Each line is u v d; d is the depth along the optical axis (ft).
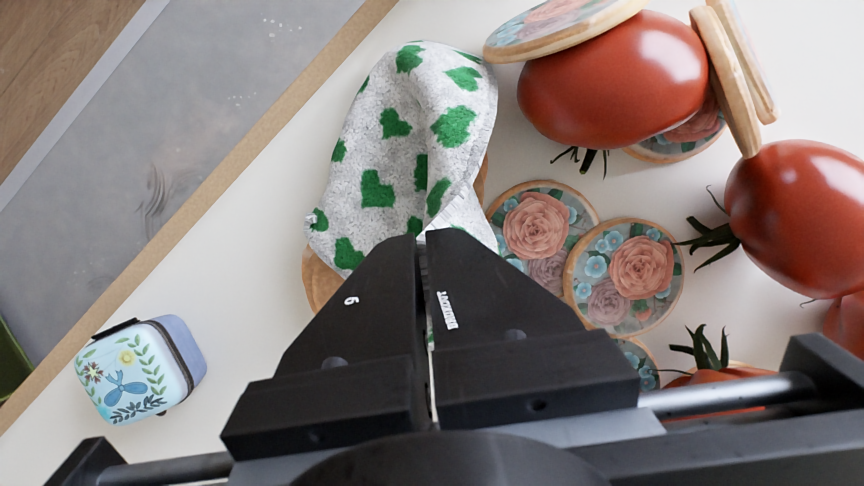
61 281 3.399
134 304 0.816
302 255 0.744
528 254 0.740
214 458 0.232
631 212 0.747
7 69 3.126
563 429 0.193
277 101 0.738
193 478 0.229
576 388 0.189
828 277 0.523
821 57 0.691
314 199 0.765
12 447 0.883
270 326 0.813
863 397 0.181
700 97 0.496
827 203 0.499
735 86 0.480
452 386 0.203
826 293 0.550
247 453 0.208
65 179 3.248
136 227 3.289
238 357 0.827
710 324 0.778
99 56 3.084
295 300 0.801
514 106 0.723
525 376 0.200
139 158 3.196
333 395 0.213
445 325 0.283
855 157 0.531
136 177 3.222
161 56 3.056
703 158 0.727
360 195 0.656
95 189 3.253
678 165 0.730
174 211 3.258
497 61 0.571
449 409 0.195
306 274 0.733
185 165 3.185
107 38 3.060
